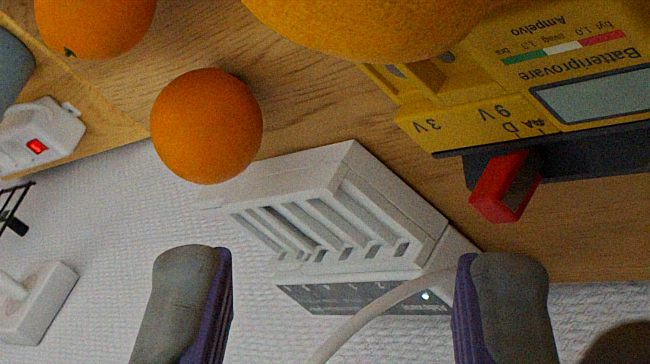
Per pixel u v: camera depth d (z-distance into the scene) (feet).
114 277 3.507
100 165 4.309
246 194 1.913
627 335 0.185
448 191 1.725
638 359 0.176
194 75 1.707
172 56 1.812
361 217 1.810
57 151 4.022
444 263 1.785
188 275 0.642
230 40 1.675
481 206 1.439
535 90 1.300
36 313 3.689
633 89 1.215
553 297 1.873
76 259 3.897
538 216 1.656
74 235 4.069
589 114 1.287
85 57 1.585
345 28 1.045
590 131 1.321
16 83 3.743
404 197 1.755
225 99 1.674
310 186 1.740
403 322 2.157
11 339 3.823
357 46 1.061
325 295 2.050
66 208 4.341
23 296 3.763
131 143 4.158
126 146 4.186
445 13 1.019
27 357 3.718
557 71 1.252
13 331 3.681
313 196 1.745
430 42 1.052
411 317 2.147
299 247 2.037
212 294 0.633
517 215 1.428
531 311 0.594
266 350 2.503
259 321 2.605
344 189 1.789
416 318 2.132
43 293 3.698
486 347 0.576
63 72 3.766
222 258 0.658
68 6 1.538
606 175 1.380
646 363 0.173
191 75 1.710
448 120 1.449
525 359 0.564
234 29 1.643
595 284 1.816
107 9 1.529
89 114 3.956
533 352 0.569
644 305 1.711
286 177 1.827
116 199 3.926
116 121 3.883
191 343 0.601
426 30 1.034
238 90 1.693
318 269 1.991
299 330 2.441
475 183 1.554
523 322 0.586
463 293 0.620
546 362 0.565
